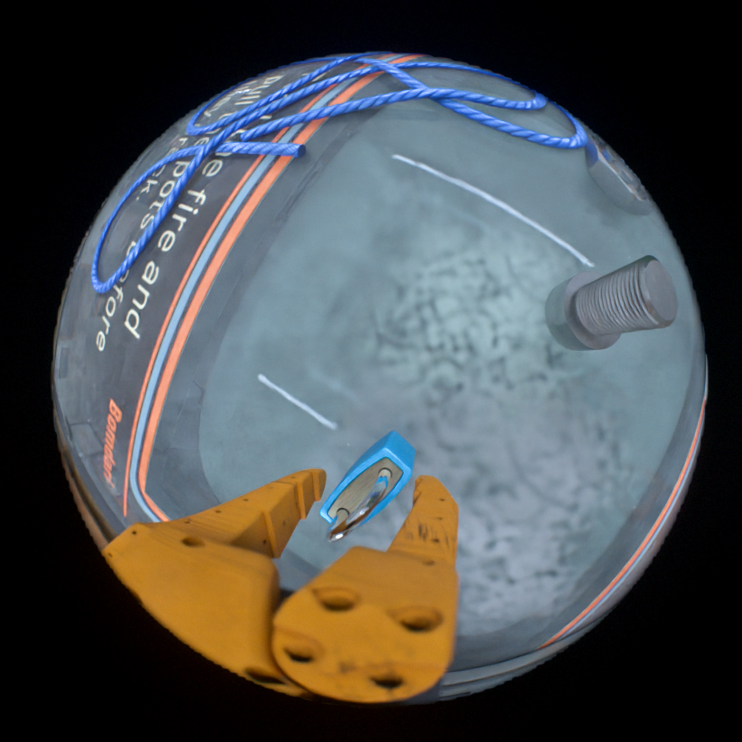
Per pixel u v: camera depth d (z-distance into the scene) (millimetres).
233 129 123
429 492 88
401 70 107
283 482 92
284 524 82
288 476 97
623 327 74
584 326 97
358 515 81
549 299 115
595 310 85
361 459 117
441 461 128
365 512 82
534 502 123
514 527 125
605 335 97
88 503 1101
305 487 96
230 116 128
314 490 104
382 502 104
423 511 77
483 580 128
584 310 92
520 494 124
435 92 104
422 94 106
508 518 125
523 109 106
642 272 54
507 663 123
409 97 109
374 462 104
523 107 104
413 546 61
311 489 102
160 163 139
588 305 89
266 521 74
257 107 128
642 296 57
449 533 67
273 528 75
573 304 98
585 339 99
